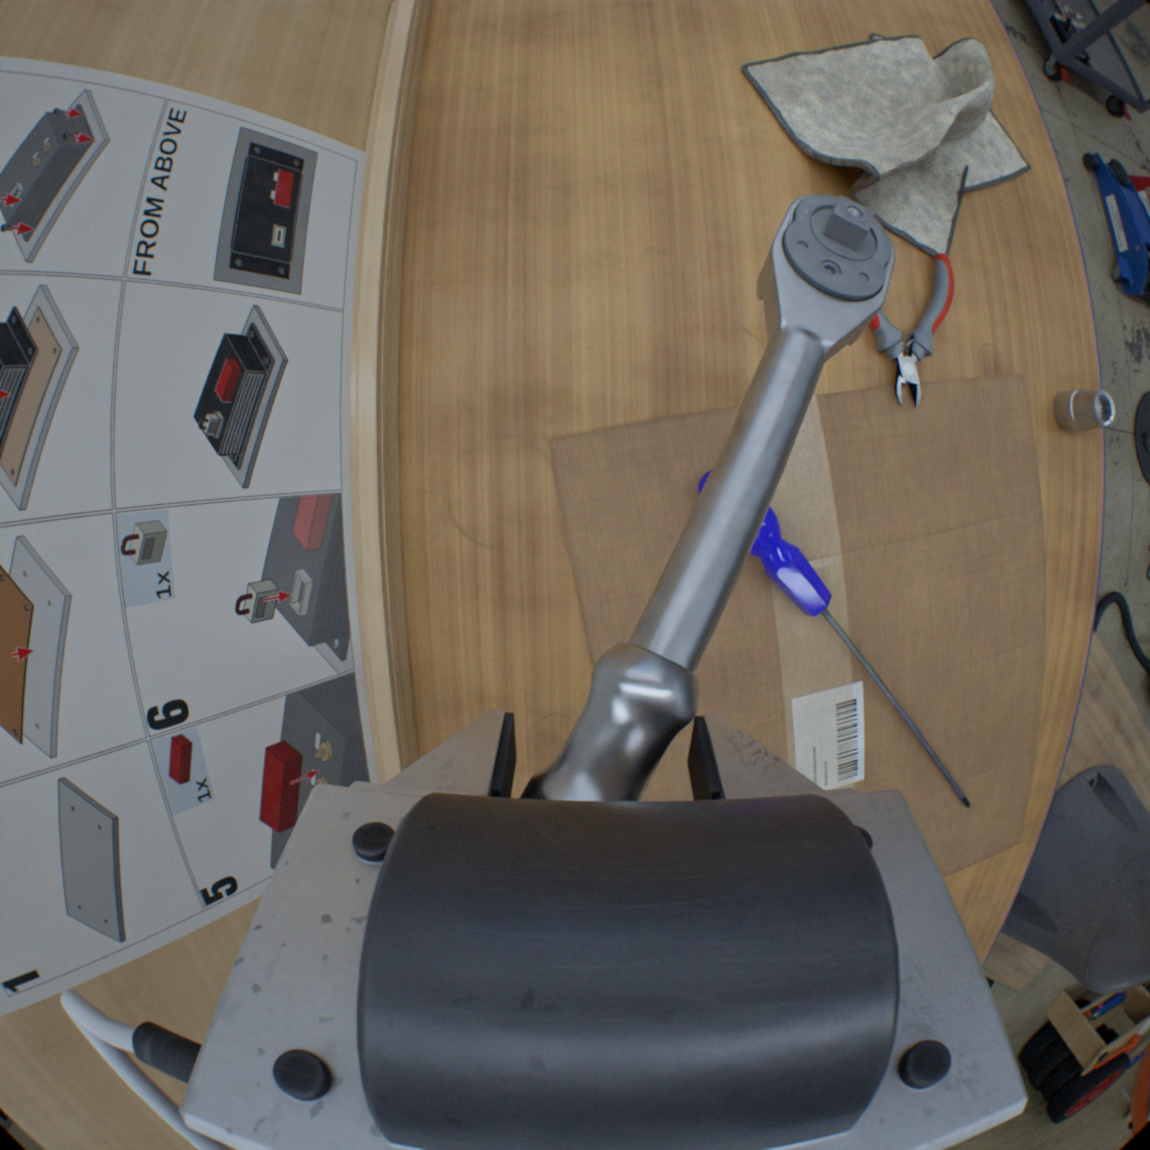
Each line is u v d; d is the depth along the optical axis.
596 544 0.336
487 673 0.353
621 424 0.330
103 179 0.151
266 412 0.256
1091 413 0.276
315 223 0.261
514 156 0.306
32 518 0.157
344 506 0.306
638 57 0.291
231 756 0.245
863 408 0.319
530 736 0.359
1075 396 0.291
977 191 0.293
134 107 0.149
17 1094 0.081
